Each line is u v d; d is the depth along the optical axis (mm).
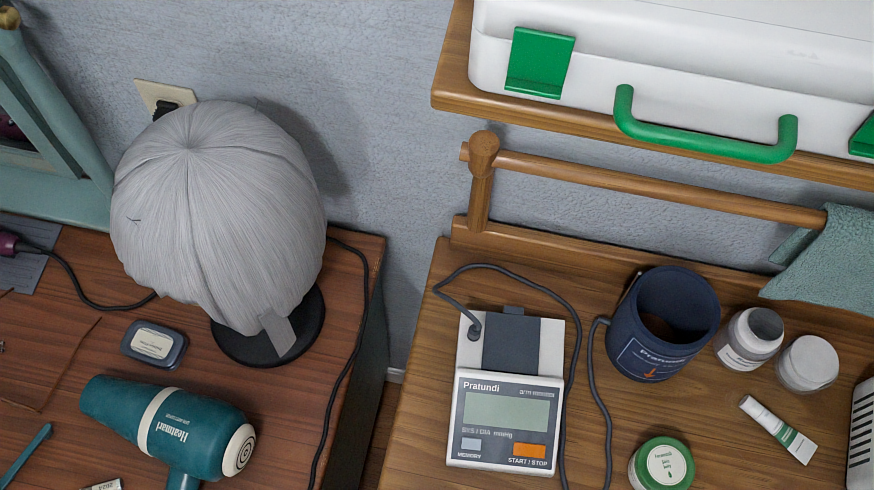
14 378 1004
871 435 890
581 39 416
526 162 710
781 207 695
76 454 965
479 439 907
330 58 787
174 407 910
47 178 1111
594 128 475
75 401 993
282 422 987
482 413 910
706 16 400
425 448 938
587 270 1013
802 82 410
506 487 921
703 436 952
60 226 1092
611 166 852
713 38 397
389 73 788
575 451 941
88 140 929
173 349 1002
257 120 728
